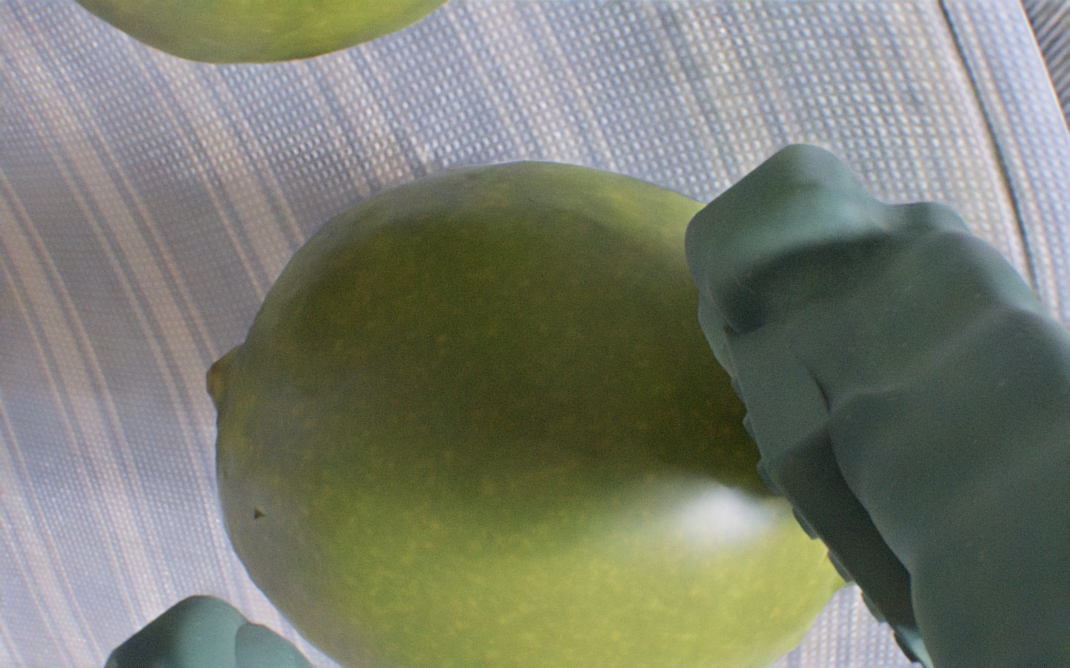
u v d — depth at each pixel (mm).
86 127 229
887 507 102
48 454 276
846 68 177
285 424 163
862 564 114
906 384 111
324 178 217
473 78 199
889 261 130
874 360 118
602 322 156
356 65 204
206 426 255
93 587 293
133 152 228
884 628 221
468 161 206
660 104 190
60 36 222
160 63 217
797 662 231
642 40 186
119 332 251
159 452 263
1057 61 168
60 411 268
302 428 161
